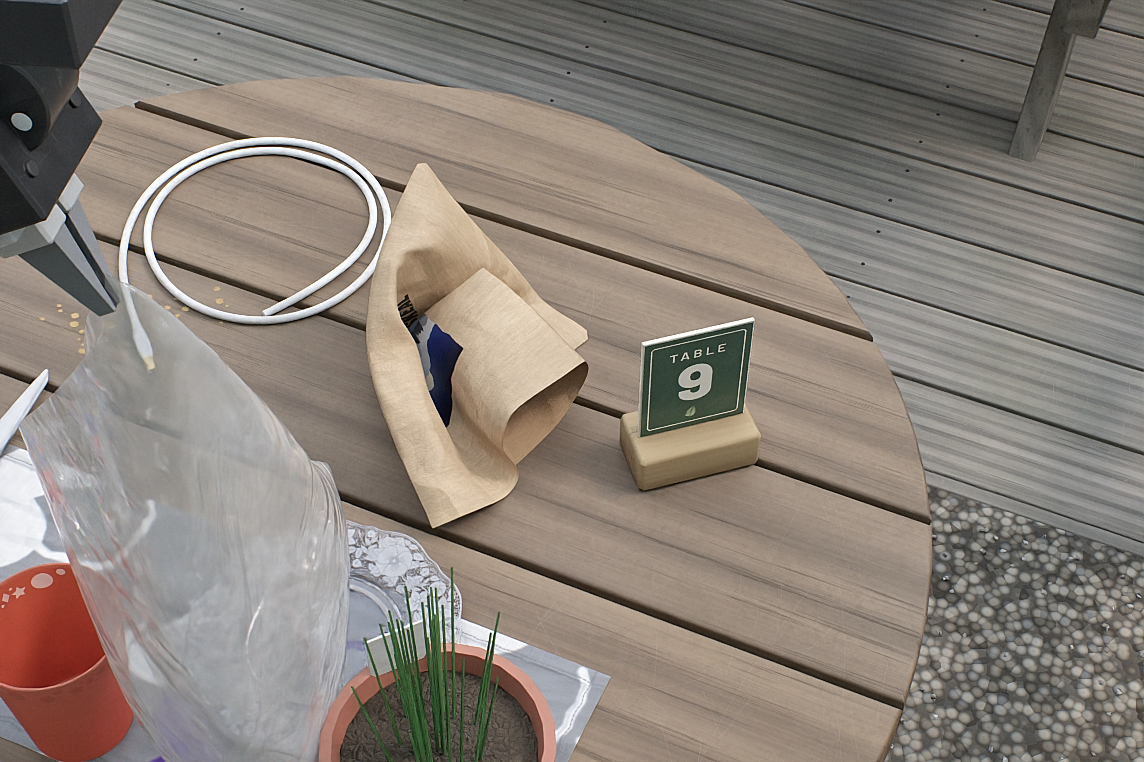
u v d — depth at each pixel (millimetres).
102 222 1268
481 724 815
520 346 1105
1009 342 2437
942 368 2404
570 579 1069
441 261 1129
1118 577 2179
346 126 1339
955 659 2099
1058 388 2381
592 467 1122
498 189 1294
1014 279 2518
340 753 901
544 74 2816
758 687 1016
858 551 1080
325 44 2863
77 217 694
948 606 2149
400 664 819
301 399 1159
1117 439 2323
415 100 1360
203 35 2876
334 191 1291
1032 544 2212
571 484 1113
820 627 1044
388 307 1092
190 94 1363
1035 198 2630
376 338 1092
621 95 2782
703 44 2868
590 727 998
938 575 2179
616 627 1043
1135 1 2949
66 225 692
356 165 1302
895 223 2593
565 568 1071
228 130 1337
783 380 1172
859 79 2819
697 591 1060
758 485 1114
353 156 1317
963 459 2300
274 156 1316
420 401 1089
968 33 2891
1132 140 2718
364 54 2846
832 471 1121
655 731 997
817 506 1103
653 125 2735
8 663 968
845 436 1141
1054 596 2160
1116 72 2826
